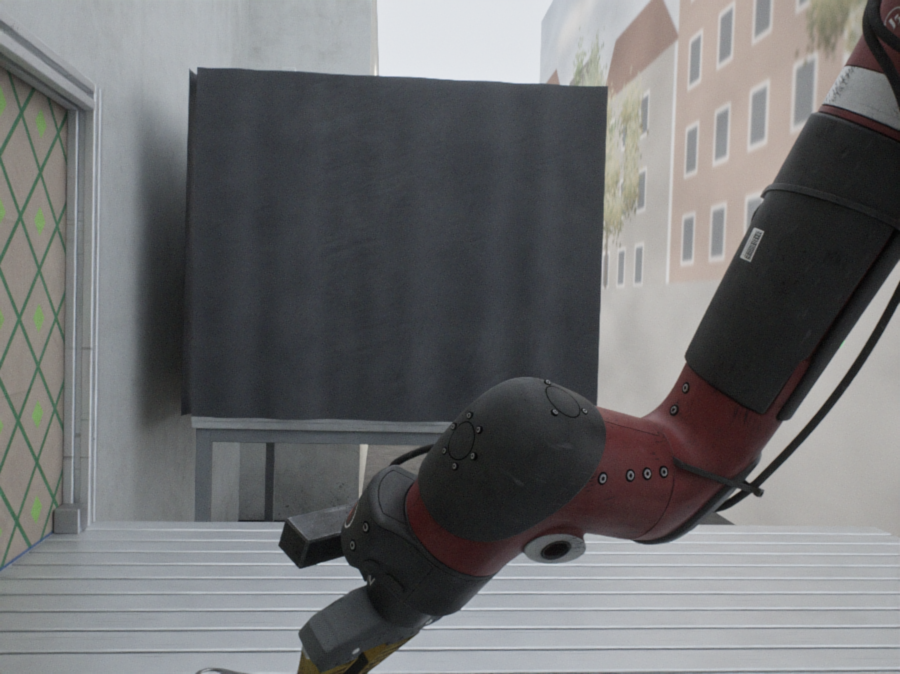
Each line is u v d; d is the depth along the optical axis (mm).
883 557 1253
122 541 1230
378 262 2331
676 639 914
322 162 2317
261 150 2304
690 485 569
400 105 2318
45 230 1193
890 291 3587
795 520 4353
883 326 547
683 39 6224
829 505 4028
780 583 1117
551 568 1152
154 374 2585
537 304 2365
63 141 1254
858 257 518
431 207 2337
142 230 2419
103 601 978
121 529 1285
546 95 2347
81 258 1285
